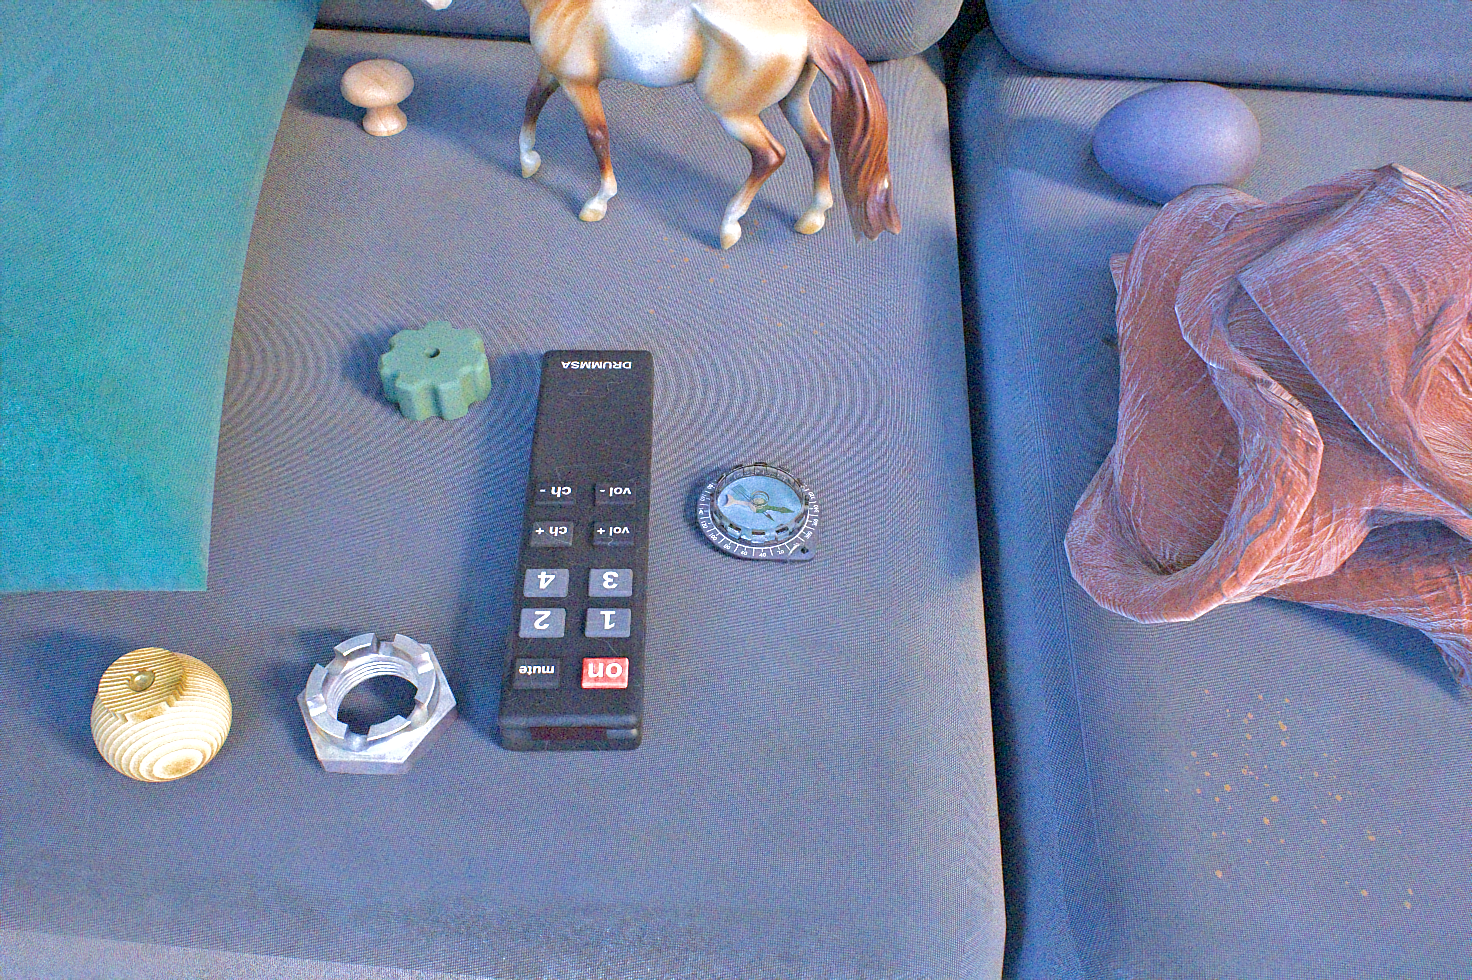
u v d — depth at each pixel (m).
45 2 0.481
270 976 0.367
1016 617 0.467
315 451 0.481
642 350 0.495
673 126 0.650
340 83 0.674
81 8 0.484
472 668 0.413
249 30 0.552
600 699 0.381
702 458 0.483
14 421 0.357
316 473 0.473
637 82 0.522
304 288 0.550
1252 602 0.440
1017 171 0.641
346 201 0.597
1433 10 0.621
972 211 0.659
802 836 0.374
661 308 0.546
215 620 0.424
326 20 0.696
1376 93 0.691
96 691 0.404
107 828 0.372
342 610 0.428
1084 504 0.444
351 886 0.364
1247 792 0.387
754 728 0.400
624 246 0.577
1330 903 0.363
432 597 0.433
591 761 0.390
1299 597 0.422
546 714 0.377
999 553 0.500
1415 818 0.382
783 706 0.406
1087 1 0.632
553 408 0.470
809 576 0.443
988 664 0.498
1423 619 0.402
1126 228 0.596
